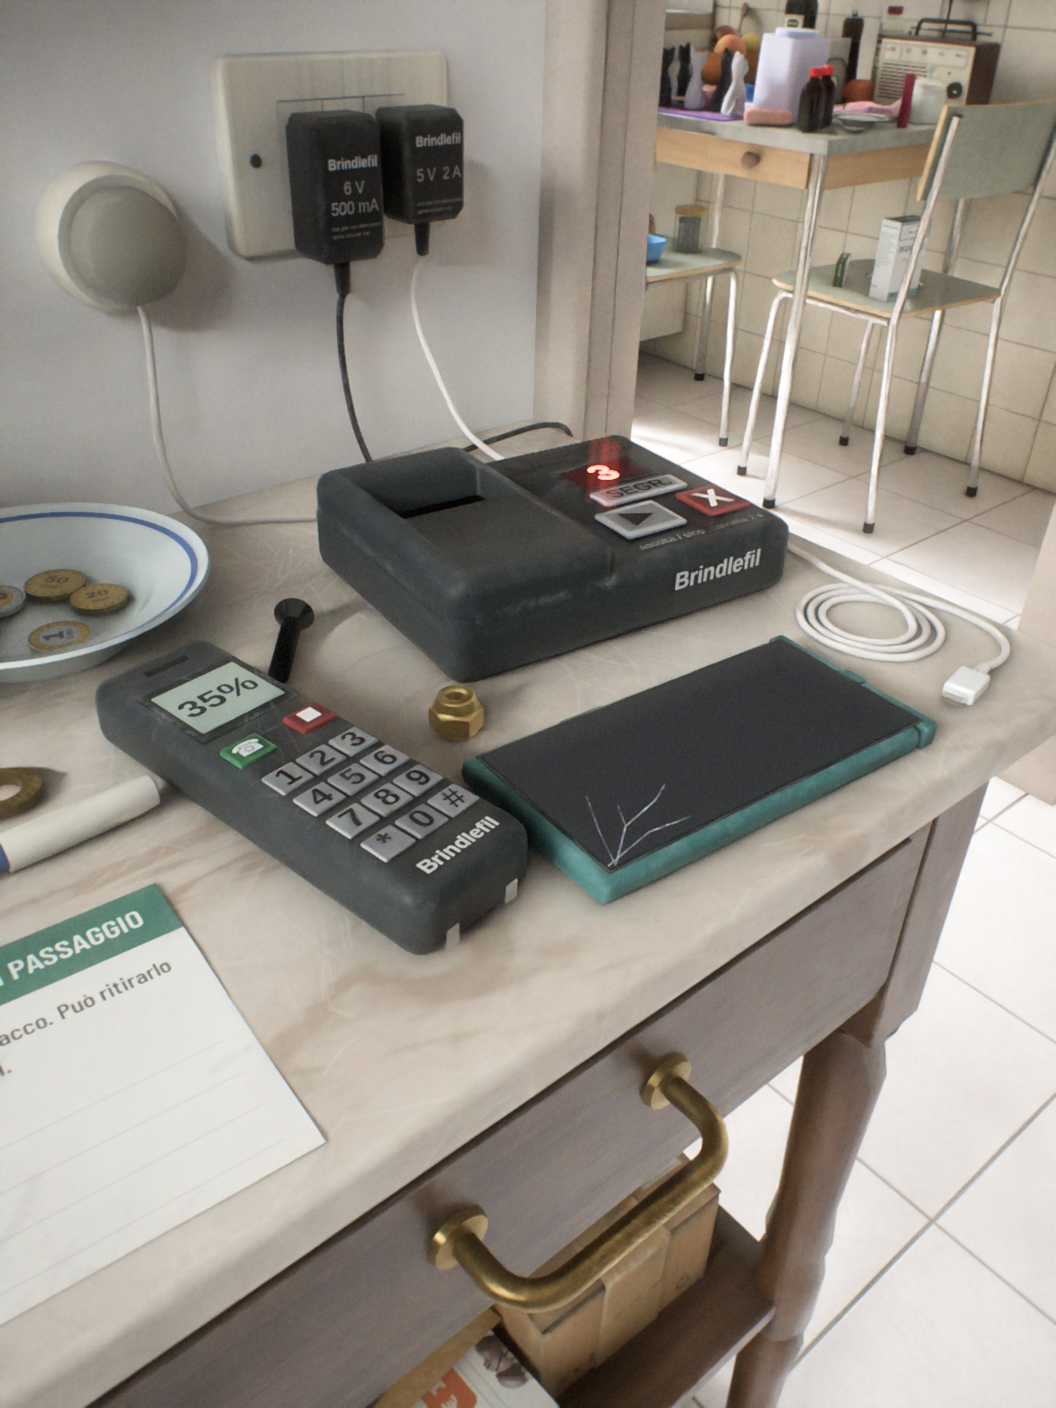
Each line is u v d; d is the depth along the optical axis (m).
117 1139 0.263
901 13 2.505
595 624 0.442
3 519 0.485
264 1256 0.249
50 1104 0.270
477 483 0.489
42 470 0.506
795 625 0.473
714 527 0.470
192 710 0.362
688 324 3.336
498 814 0.325
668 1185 0.355
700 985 0.380
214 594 0.482
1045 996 1.369
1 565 0.473
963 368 2.731
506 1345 0.628
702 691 0.408
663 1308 0.674
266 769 0.339
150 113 0.470
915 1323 1.037
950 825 0.475
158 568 0.463
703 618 0.476
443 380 0.574
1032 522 2.525
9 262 0.460
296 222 0.500
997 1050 1.300
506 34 0.559
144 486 0.541
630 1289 0.624
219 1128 0.266
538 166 0.606
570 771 0.365
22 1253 0.240
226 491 0.570
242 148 0.492
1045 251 2.493
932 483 2.697
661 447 2.845
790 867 0.348
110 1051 0.284
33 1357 0.222
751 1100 1.234
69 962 0.307
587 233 0.619
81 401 0.504
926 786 0.384
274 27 0.487
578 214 0.610
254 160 0.496
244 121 0.487
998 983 1.385
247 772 0.338
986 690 0.435
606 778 0.363
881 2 2.583
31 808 0.361
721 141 2.322
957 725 0.415
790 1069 1.270
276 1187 0.254
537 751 0.374
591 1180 0.390
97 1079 0.277
